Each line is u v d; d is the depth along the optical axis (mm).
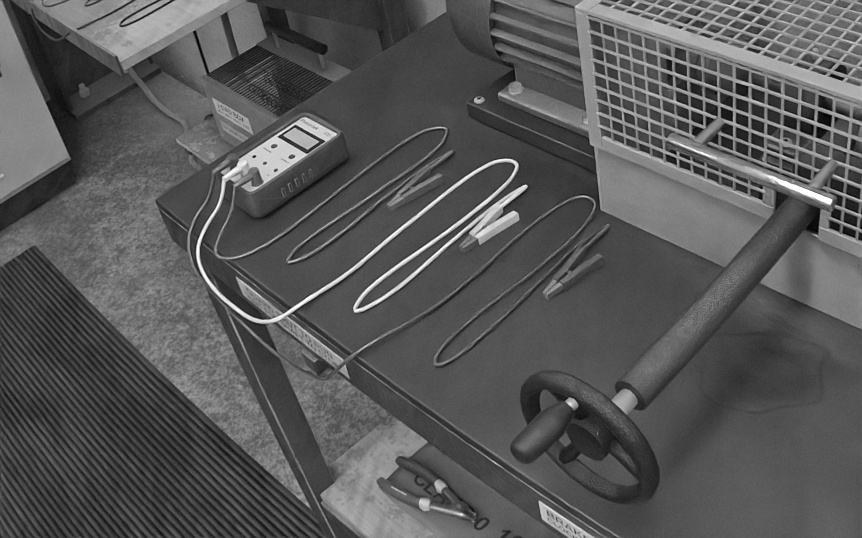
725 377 717
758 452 654
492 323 811
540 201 933
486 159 1002
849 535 580
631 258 846
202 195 1031
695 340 623
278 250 936
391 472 1317
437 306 835
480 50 1048
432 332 814
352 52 1940
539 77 1018
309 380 1764
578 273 831
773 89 850
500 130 1038
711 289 652
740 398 698
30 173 2293
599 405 542
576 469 610
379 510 1264
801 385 695
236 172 979
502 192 954
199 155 1826
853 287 712
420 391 761
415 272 875
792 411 677
